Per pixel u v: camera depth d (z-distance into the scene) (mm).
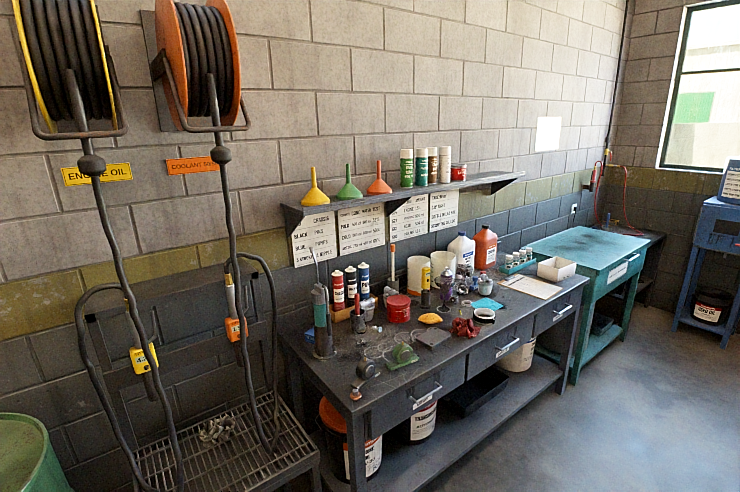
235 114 1103
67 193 1188
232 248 1145
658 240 3268
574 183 3313
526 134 2676
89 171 868
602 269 2314
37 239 1168
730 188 2740
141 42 1210
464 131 2271
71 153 1171
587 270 2361
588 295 2389
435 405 1924
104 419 1417
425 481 1735
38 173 1130
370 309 1800
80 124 848
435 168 2006
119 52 1181
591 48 2955
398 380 1405
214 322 1602
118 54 1181
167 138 1328
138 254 1362
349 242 1934
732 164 2714
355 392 1298
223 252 1553
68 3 822
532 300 1998
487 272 2389
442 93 2085
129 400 1463
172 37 958
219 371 1669
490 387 2341
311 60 1583
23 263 1159
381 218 2027
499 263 2533
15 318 1177
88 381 1354
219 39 992
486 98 2322
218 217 1506
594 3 2829
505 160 2594
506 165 2616
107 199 1261
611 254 2549
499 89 2377
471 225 2536
